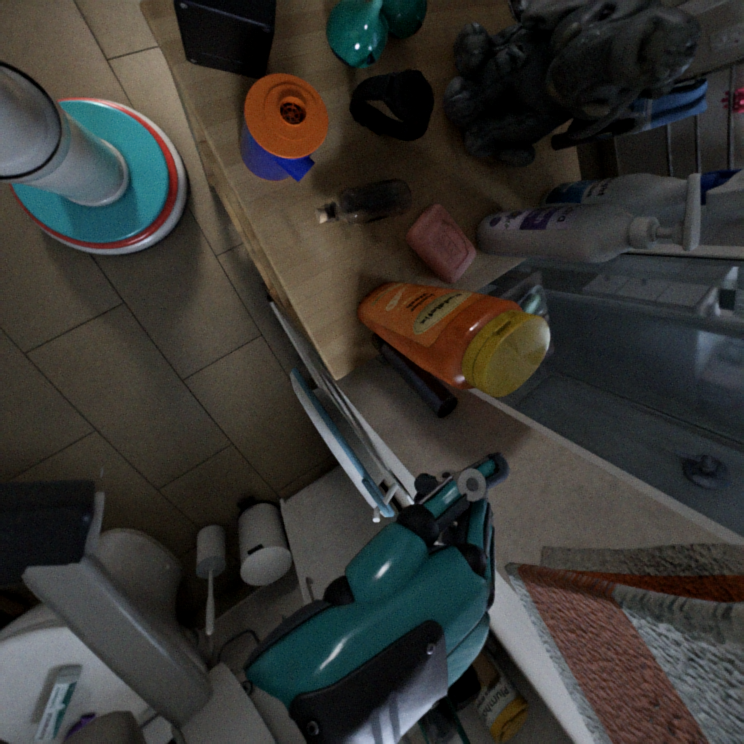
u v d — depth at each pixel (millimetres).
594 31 198
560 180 499
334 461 1333
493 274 467
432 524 95
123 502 965
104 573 53
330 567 906
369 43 271
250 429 1134
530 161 389
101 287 837
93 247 723
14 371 769
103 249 757
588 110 251
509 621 264
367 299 360
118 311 869
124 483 958
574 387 1527
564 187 459
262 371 1116
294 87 211
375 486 436
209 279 976
